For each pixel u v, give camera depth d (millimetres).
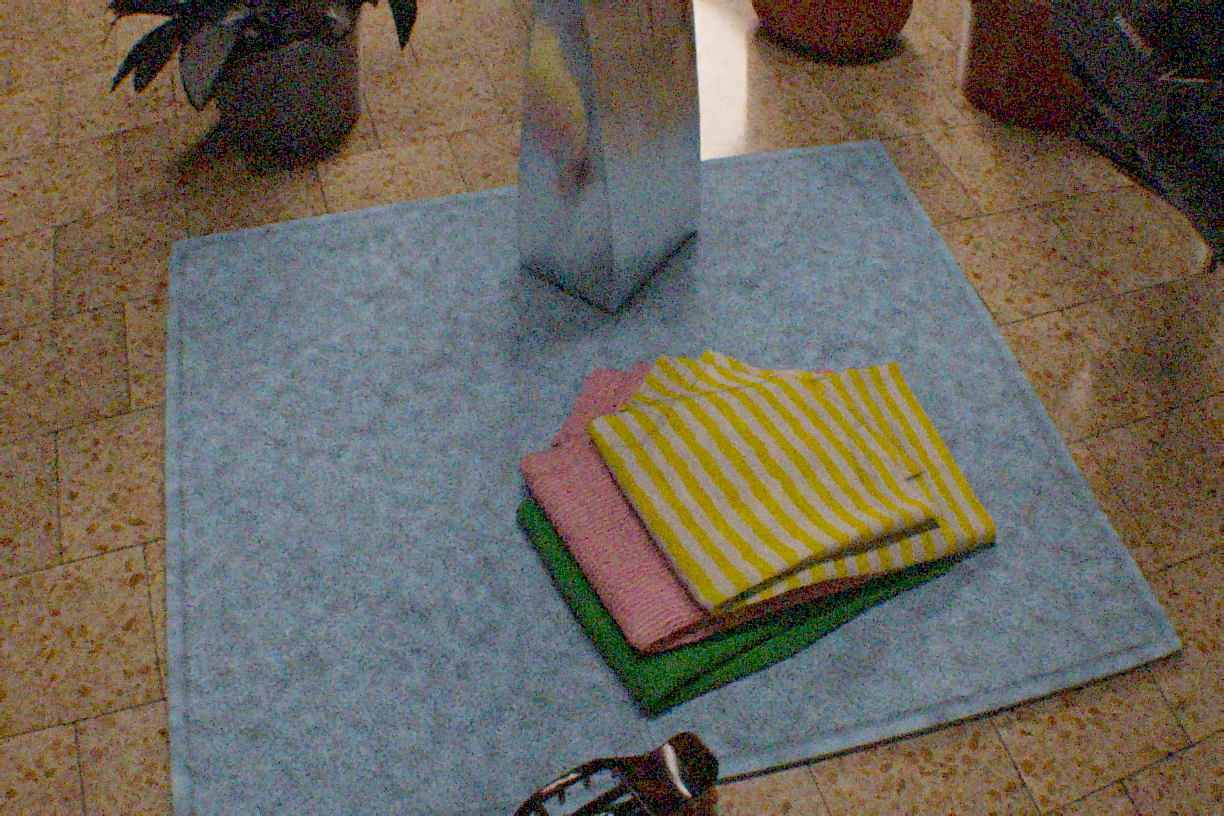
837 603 505
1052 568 525
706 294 633
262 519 532
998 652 496
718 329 617
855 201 688
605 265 598
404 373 591
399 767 457
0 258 649
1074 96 726
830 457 534
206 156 710
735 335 614
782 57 793
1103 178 722
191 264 640
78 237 661
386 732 466
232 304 620
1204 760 464
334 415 573
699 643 486
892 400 583
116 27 813
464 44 793
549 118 560
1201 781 458
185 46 583
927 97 770
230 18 604
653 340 610
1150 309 645
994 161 727
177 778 447
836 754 469
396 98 750
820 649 497
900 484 535
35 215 674
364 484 546
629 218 581
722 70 779
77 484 545
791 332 617
